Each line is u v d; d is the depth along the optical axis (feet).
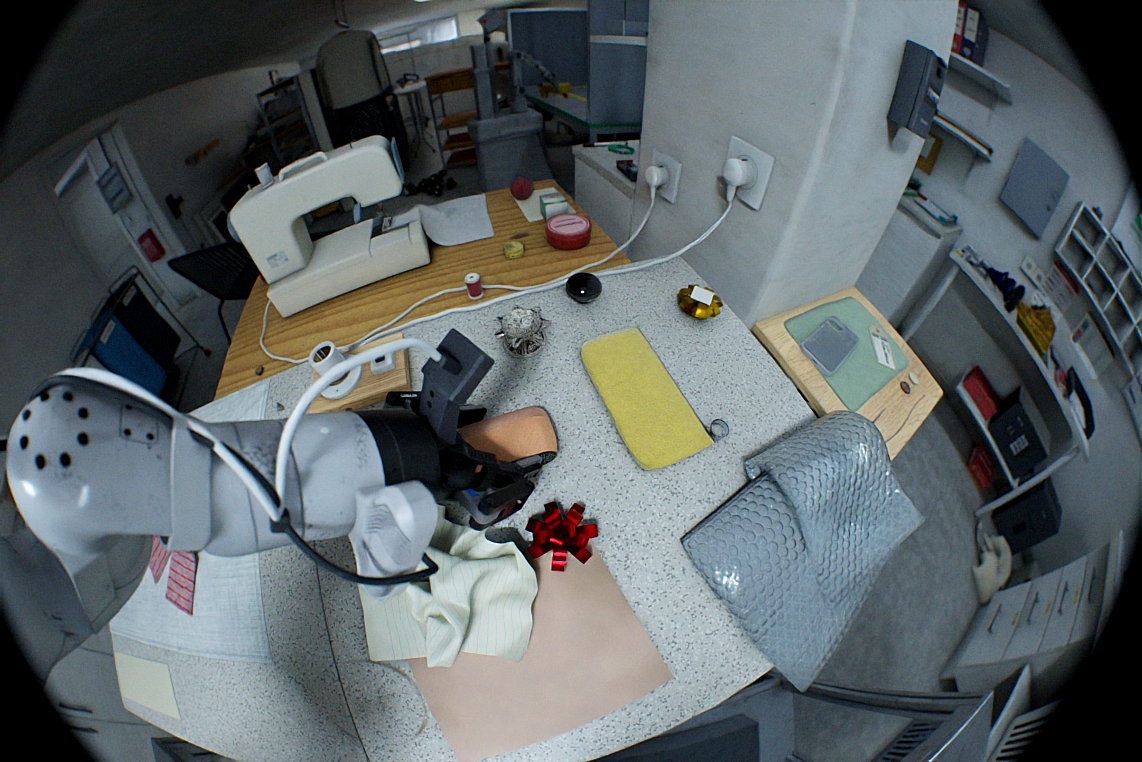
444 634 0.699
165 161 4.226
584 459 1.105
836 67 0.619
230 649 0.589
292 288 1.940
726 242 1.619
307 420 0.504
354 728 0.533
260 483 0.345
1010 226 1.805
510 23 5.774
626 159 2.693
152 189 3.931
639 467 1.079
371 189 1.794
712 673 0.661
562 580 0.864
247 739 0.361
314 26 6.474
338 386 1.206
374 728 0.546
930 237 2.752
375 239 2.106
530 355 1.364
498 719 0.605
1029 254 1.566
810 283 1.611
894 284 3.658
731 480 1.026
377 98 7.129
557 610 0.811
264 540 0.360
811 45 0.646
